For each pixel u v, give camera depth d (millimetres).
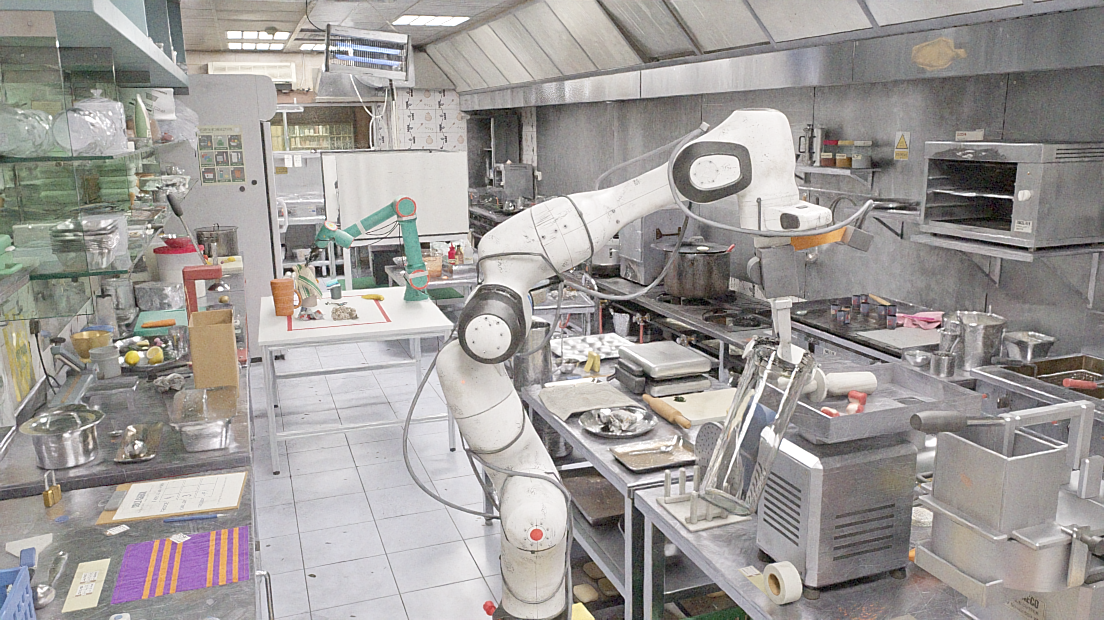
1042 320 3635
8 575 1557
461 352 1341
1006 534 1293
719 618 2241
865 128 4556
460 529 3784
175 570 1799
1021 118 3643
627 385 2934
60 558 1853
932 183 3648
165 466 2325
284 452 4708
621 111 7435
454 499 4087
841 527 1630
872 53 3522
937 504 1388
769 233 1217
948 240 3525
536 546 1328
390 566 3480
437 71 9782
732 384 4947
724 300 6092
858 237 1199
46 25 2021
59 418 2387
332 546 3650
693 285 5466
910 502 1680
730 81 4543
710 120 6048
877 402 1757
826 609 1621
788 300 1244
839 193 4803
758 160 1214
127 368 3200
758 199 1220
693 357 2912
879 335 3828
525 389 2983
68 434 2277
